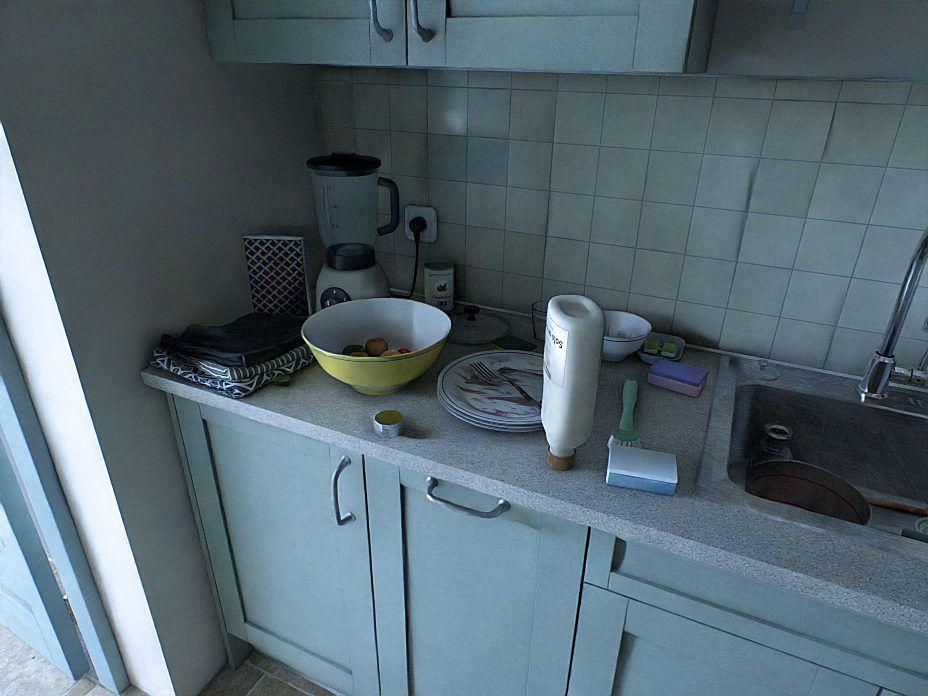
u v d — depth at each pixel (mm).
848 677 782
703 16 878
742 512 806
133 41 1015
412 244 1483
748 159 1100
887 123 993
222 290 1304
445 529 1013
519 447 932
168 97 1095
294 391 1075
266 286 1356
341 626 1267
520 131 1259
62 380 1072
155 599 1305
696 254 1204
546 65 882
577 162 1234
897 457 1079
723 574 812
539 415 961
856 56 984
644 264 1257
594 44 843
